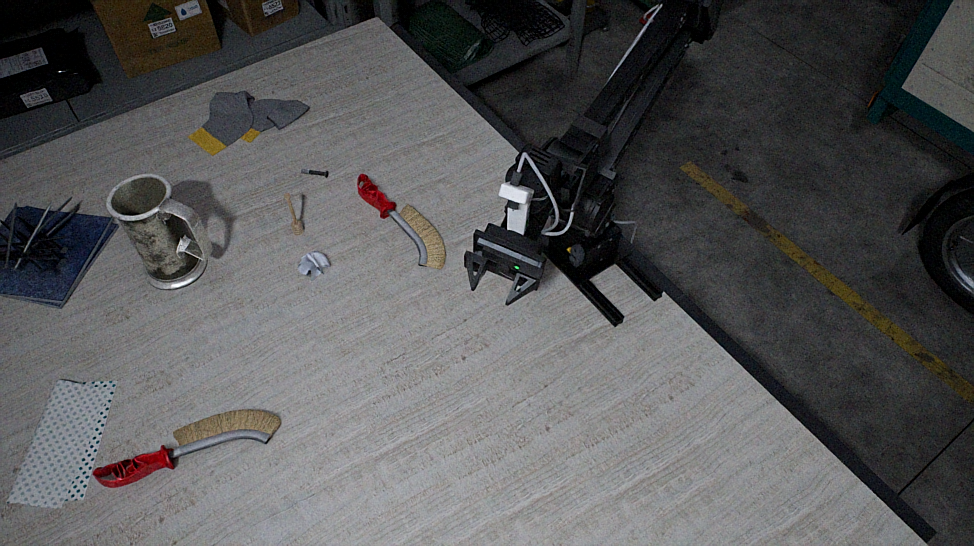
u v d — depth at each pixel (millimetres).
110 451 1139
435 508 1095
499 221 1442
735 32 3212
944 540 1892
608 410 1199
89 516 1078
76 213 1409
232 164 1521
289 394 1205
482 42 2649
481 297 1330
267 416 1164
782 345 2240
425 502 1101
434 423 1179
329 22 2080
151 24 1839
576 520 1089
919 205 2607
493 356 1256
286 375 1226
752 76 3029
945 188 2206
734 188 2638
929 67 2009
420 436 1165
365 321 1294
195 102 1636
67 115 1821
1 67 1825
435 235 1393
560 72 3019
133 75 1911
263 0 1981
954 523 1919
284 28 2057
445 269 1367
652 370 1246
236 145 1556
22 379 1211
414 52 1762
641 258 1397
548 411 1196
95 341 1258
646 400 1212
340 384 1218
